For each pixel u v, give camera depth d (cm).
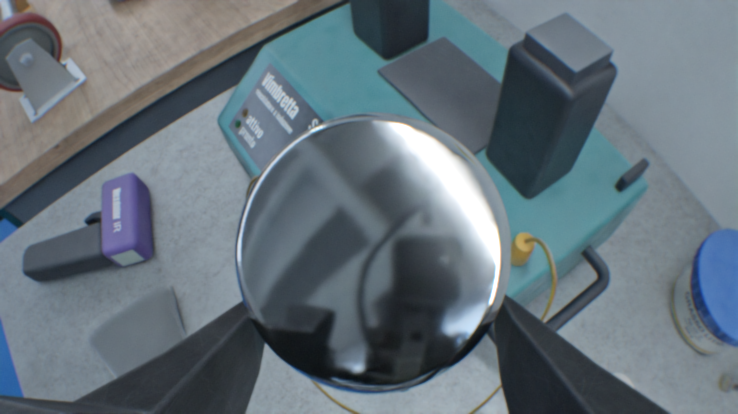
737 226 40.4
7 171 61.3
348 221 9.7
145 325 44.6
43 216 56.5
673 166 46.5
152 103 69.3
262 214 10.6
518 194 34.4
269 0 64.9
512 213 33.9
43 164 62.8
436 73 39.5
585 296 34.5
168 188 54.3
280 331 10.4
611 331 40.2
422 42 41.3
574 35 23.5
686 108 39.9
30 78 59.8
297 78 42.3
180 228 52.0
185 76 65.1
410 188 9.4
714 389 35.7
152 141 57.6
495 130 32.2
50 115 63.9
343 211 9.8
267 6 64.4
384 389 9.7
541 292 40.5
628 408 6.8
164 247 51.5
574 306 34.3
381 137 9.7
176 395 8.4
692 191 45.3
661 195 44.1
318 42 43.7
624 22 41.2
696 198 43.1
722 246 33.7
